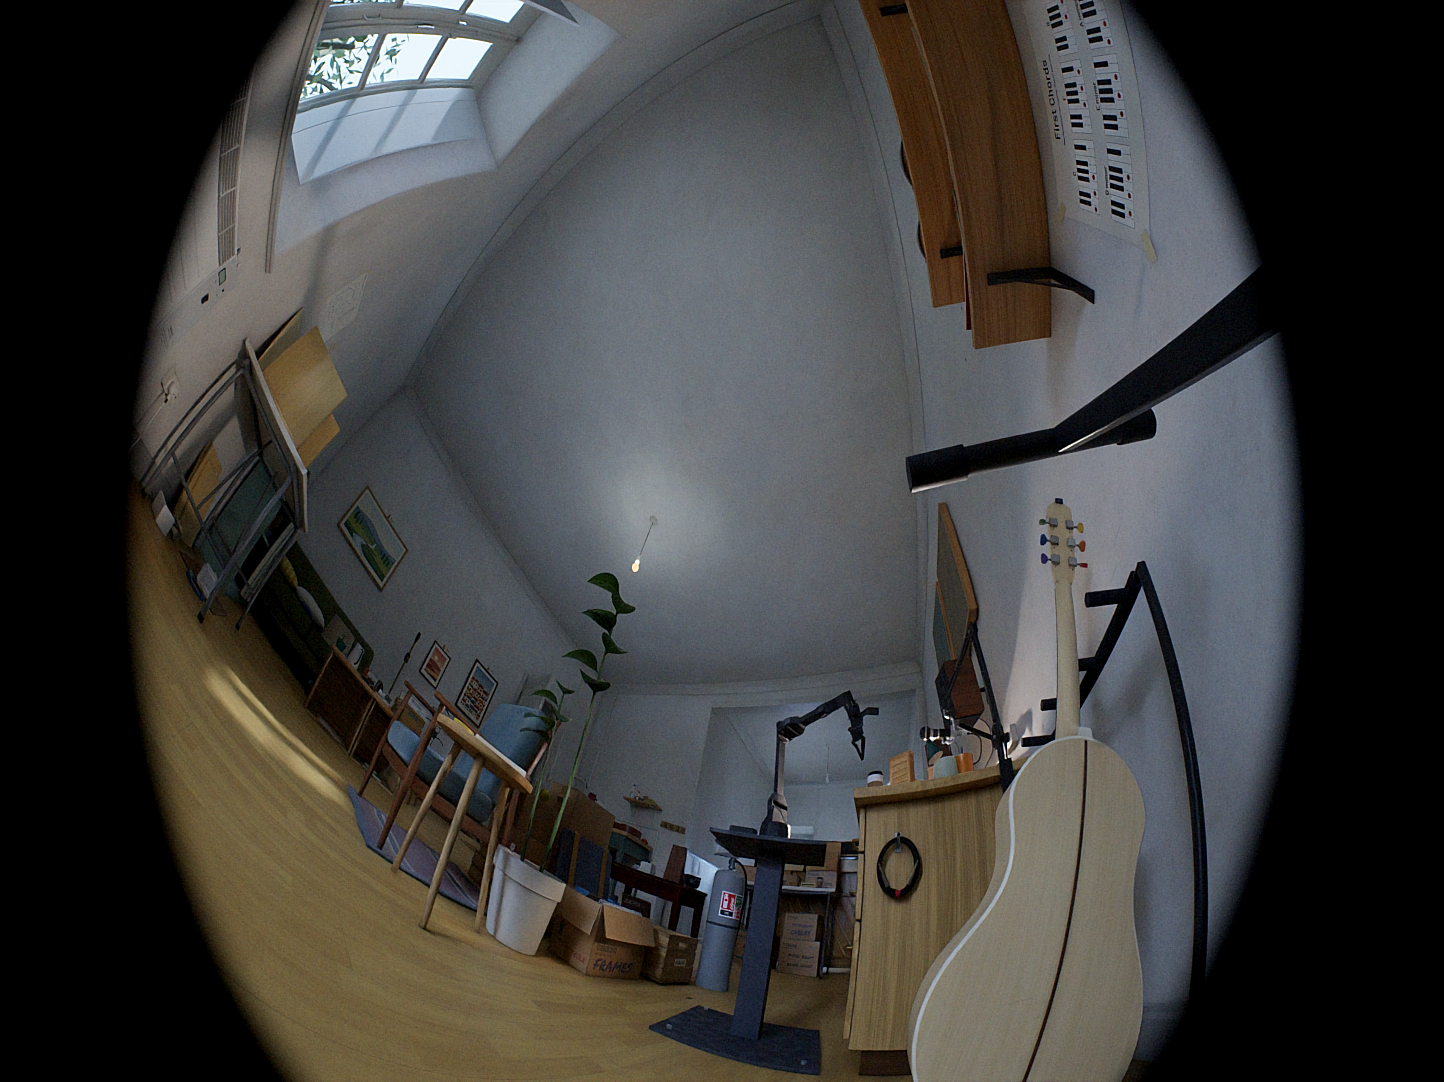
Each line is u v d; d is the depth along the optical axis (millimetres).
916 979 583
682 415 2954
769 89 1438
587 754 5549
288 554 1697
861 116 1386
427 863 991
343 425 2119
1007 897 260
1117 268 256
